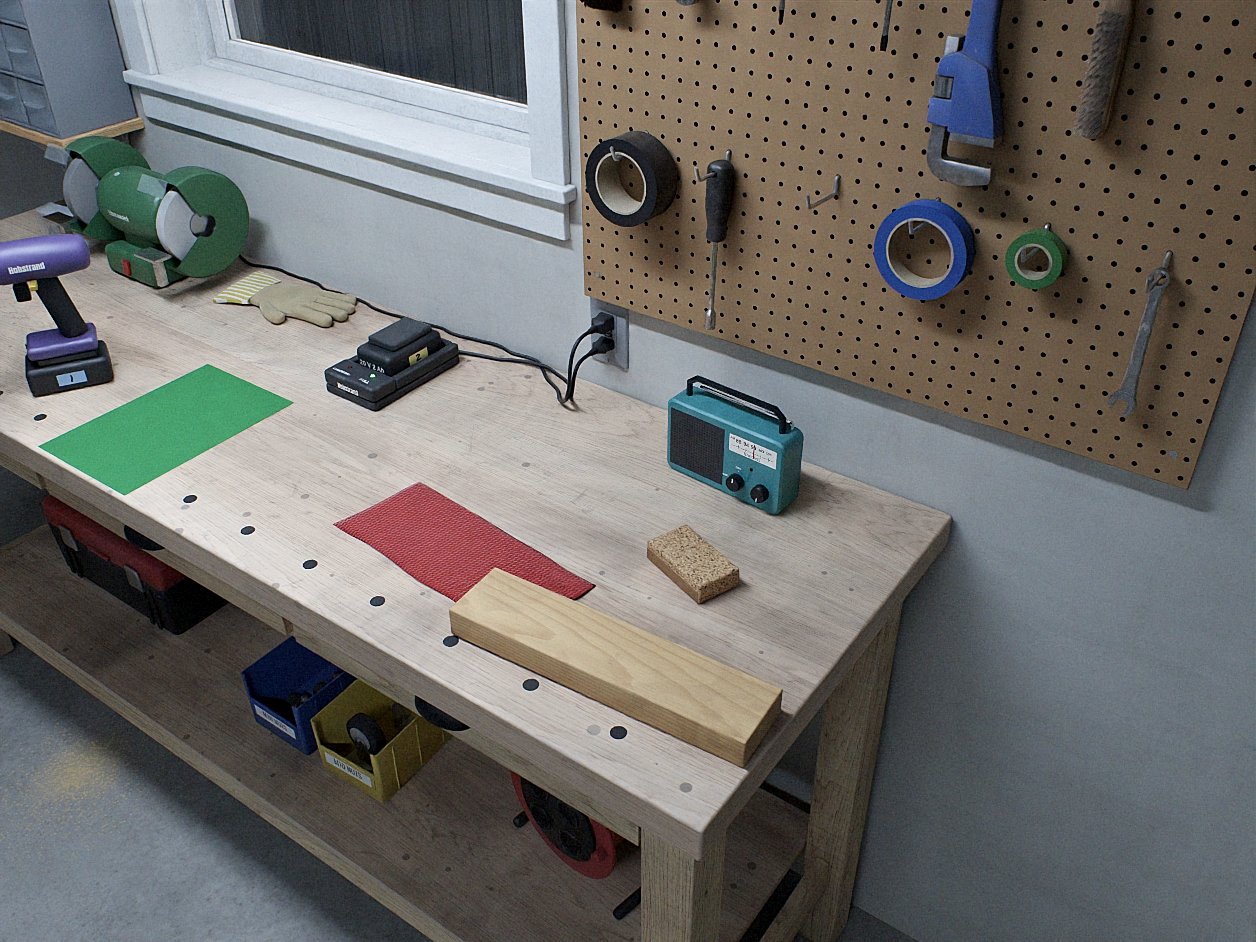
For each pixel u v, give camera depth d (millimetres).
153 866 2112
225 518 1508
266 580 1404
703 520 1503
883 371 1449
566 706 1231
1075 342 1281
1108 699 1511
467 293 1883
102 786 2265
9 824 2190
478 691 1249
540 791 1730
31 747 2349
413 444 1654
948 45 1175
